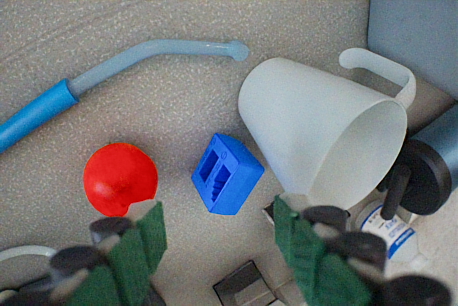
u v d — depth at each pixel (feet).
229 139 0.778
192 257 1.073
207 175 0.810
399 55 0.747
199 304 1.354
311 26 0.727
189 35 0.593
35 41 0.432
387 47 0.778
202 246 1.061
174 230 0.933
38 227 0.659
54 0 0.408
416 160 1.094
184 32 0.583
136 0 0.493
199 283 1.220
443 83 0.638
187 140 0.755
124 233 0.250
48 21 0.425
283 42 0.718
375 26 0.785
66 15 0.438
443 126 1.183
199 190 0.775
